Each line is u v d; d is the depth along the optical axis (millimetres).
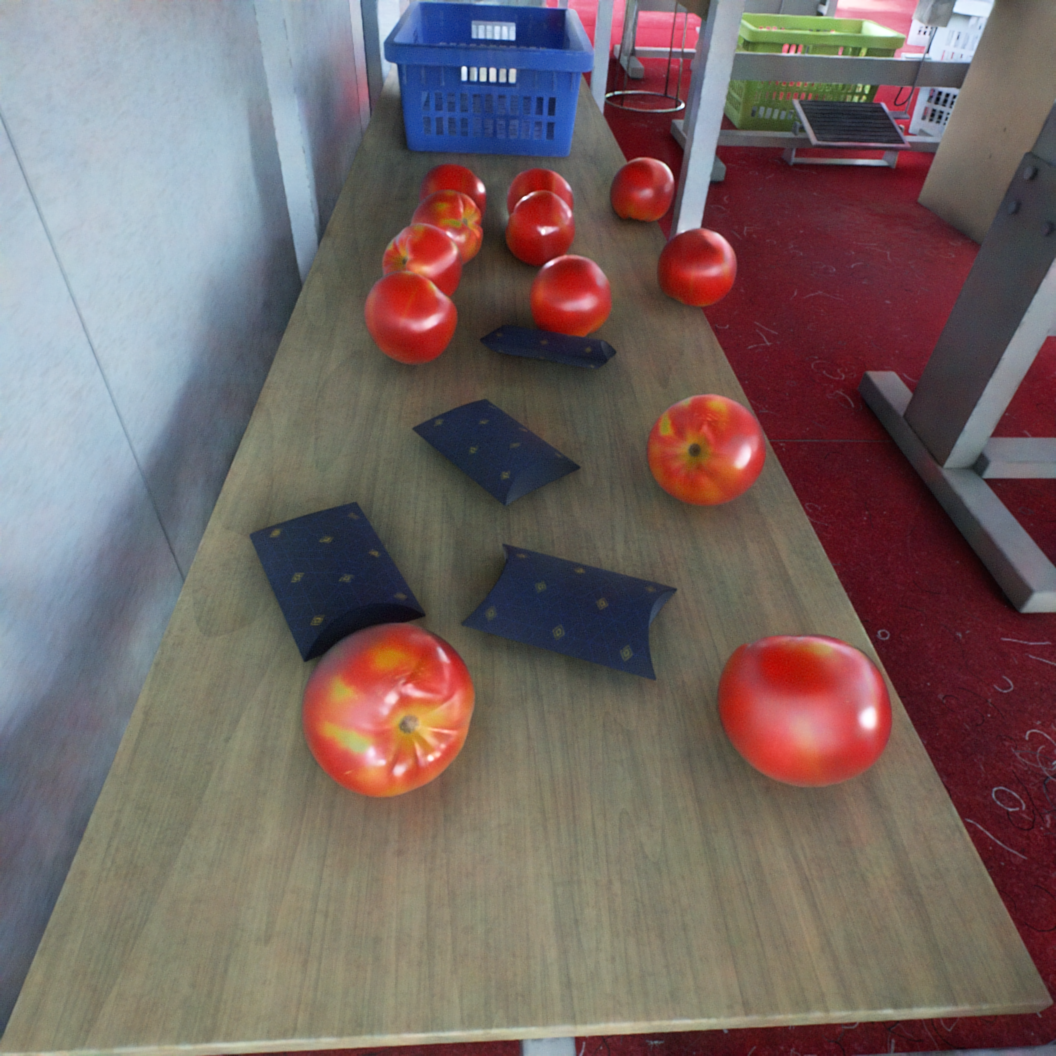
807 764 453
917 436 1099
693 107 1136
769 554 685
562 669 577
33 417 581
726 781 511
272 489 724
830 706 445
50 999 398
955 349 1012
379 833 474
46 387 599
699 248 1002
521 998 408
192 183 911
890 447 1160
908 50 3958
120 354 724
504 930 434
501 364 923
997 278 930
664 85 3052
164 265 828
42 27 596
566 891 452
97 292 681
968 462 1036
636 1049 554
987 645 864
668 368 933
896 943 438
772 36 2348
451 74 1471
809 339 1420
